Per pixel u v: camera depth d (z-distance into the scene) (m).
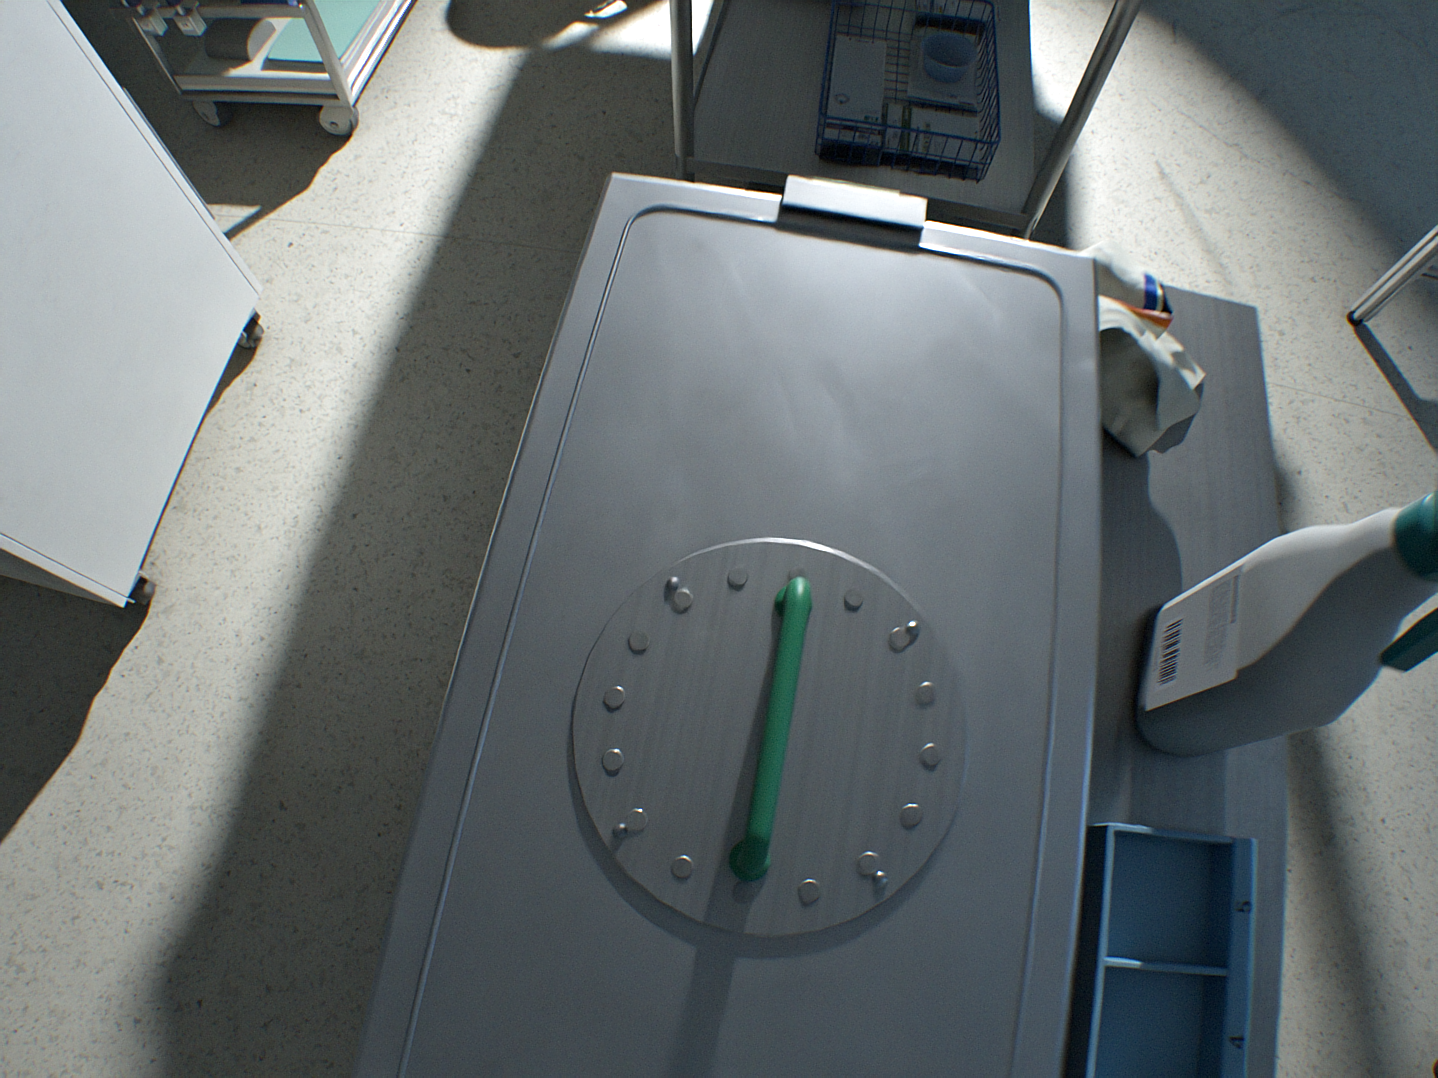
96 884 1.212
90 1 2.050
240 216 1.712
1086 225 1.704
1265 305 1.639
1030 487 0.393
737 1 1.527
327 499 1.464
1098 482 0.395
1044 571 0.377
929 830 0.334
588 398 0.409
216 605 1.390
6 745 1.290
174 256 1.216
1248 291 1.652
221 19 1.656
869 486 0.392
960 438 0.402
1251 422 0.555
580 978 0.315
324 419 1.523
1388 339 1.618
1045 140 1.796
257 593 1.399
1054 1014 0.309
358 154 1.772
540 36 1.914
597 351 0.418
